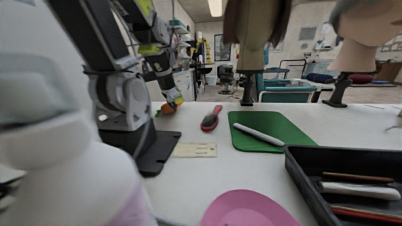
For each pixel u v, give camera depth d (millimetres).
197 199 171
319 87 1428
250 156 243
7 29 267
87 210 52
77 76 398
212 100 3394
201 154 252
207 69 3688
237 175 204
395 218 136
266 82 1995
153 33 287
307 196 154
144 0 240
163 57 337
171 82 390
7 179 212
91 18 154
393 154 189
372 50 364
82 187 53
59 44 352
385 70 4327
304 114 411
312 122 359
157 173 207
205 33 4781
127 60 200
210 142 287
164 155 240
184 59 3300
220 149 264
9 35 270
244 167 218
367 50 366
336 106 454
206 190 182
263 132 310
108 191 58
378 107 440
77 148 53
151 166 216
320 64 3531
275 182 190
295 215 150
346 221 141
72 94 386
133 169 77
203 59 5159
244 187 184
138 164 221
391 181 176
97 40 170
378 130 311
